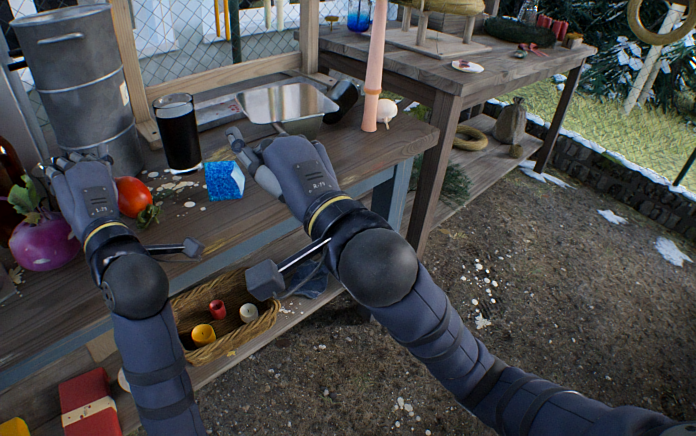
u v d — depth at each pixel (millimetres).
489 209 1806
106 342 872
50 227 386
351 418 984
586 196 1985
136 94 676
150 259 352
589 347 1188
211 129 749
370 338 1201
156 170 618
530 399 352
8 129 422
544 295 1381
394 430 961
